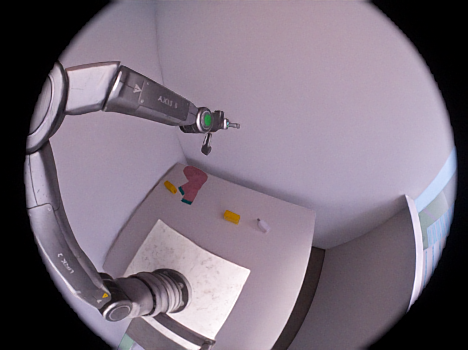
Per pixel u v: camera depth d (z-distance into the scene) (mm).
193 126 227
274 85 359
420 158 153
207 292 348
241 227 560
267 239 521
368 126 279
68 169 181
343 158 417
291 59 269
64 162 156
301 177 597
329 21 111
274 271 423
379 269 312
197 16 206
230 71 375
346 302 377
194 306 297
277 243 507
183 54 359
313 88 307
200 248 474
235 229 553
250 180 797
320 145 437
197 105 549
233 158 719
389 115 199
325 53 204
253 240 519
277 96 384
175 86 504
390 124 213
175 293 256
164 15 184
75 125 173
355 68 184
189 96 525
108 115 315
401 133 193
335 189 541
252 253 480
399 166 260
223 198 663
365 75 178
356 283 429
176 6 151
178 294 270
